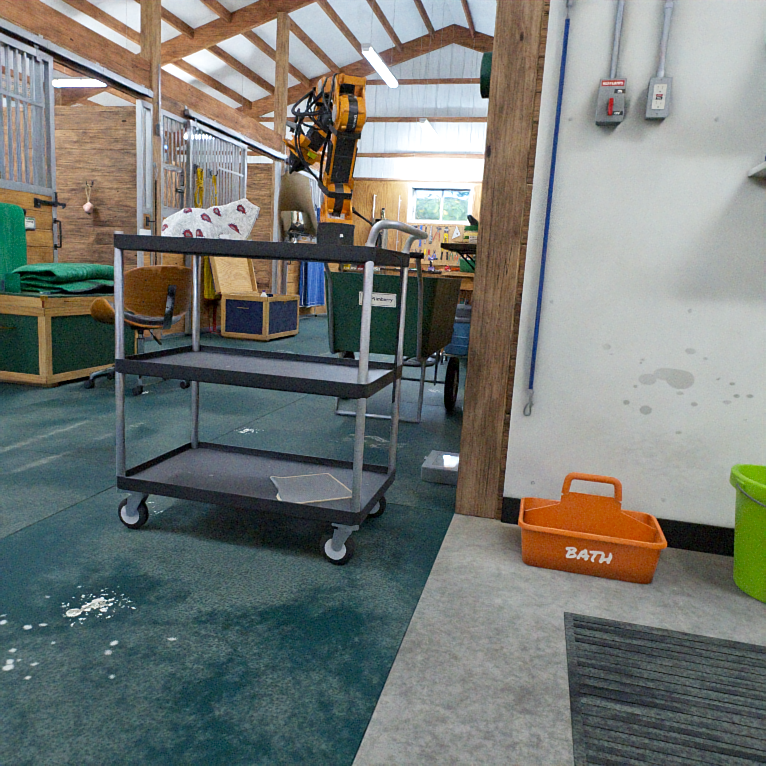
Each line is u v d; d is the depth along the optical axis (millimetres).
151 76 6107
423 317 3323
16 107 4651
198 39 9181
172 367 1791
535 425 2105
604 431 2053
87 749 1066
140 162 6072
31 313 3813
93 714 1148
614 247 1965
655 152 1898
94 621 1441
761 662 1425
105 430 3029
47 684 1221
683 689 1308
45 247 4948
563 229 1994
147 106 6074
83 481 2328
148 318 3933
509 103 1983
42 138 4823
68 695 1194
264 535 1955
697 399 1969
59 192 6548
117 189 6377
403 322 2039
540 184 1991
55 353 3916
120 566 1704
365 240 12122
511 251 2047
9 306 3846
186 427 3172
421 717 1191
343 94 1749
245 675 1283
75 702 1176
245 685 1252
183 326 7074
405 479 2568
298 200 2016
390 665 1344
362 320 1635
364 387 1662
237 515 2098
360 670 1321
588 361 2033
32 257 4830
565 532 1785
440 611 1572
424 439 3213
